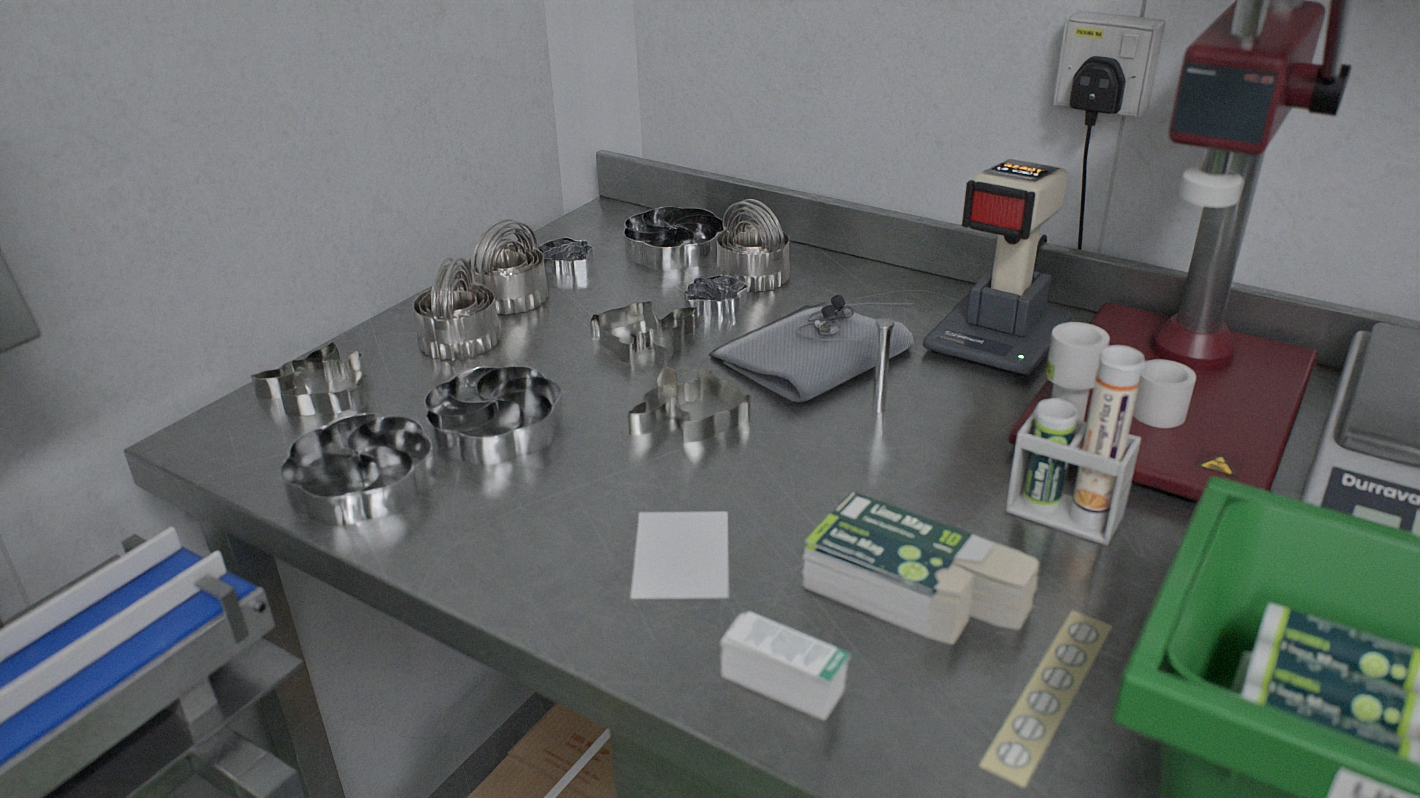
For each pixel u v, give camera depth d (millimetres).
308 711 1164
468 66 1268
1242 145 787
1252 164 921
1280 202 1067
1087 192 1165
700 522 870
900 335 1081
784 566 824
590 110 1445
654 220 1352
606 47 1405
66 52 893
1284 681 604
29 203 901
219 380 1101
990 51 1153
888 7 1191
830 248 1296
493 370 1023
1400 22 949
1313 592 667
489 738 1534
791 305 1182
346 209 1176
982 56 1160
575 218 1396
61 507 996
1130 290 1121
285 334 1154
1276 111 772
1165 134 1096
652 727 715
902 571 752
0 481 943
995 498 889
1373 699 584
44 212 913
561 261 1246
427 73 1219
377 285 1242
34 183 900
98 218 952
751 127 1356
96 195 945
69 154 917
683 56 1363
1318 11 856
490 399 980
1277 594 680
